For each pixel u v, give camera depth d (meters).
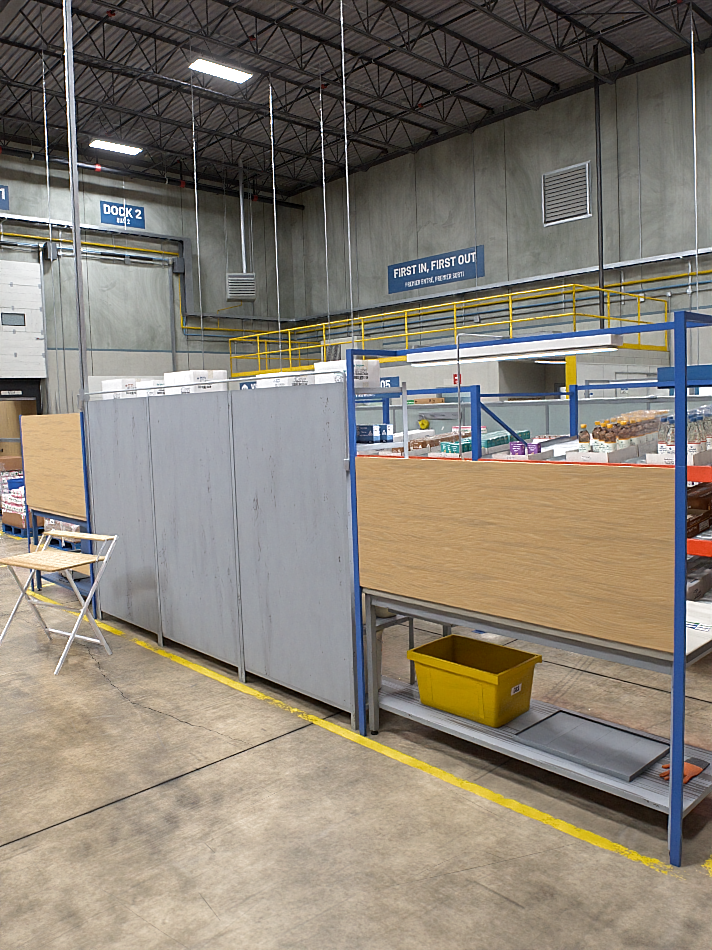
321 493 4.215
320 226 23.102
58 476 6.987
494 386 14.195
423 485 3.619
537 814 3.226
